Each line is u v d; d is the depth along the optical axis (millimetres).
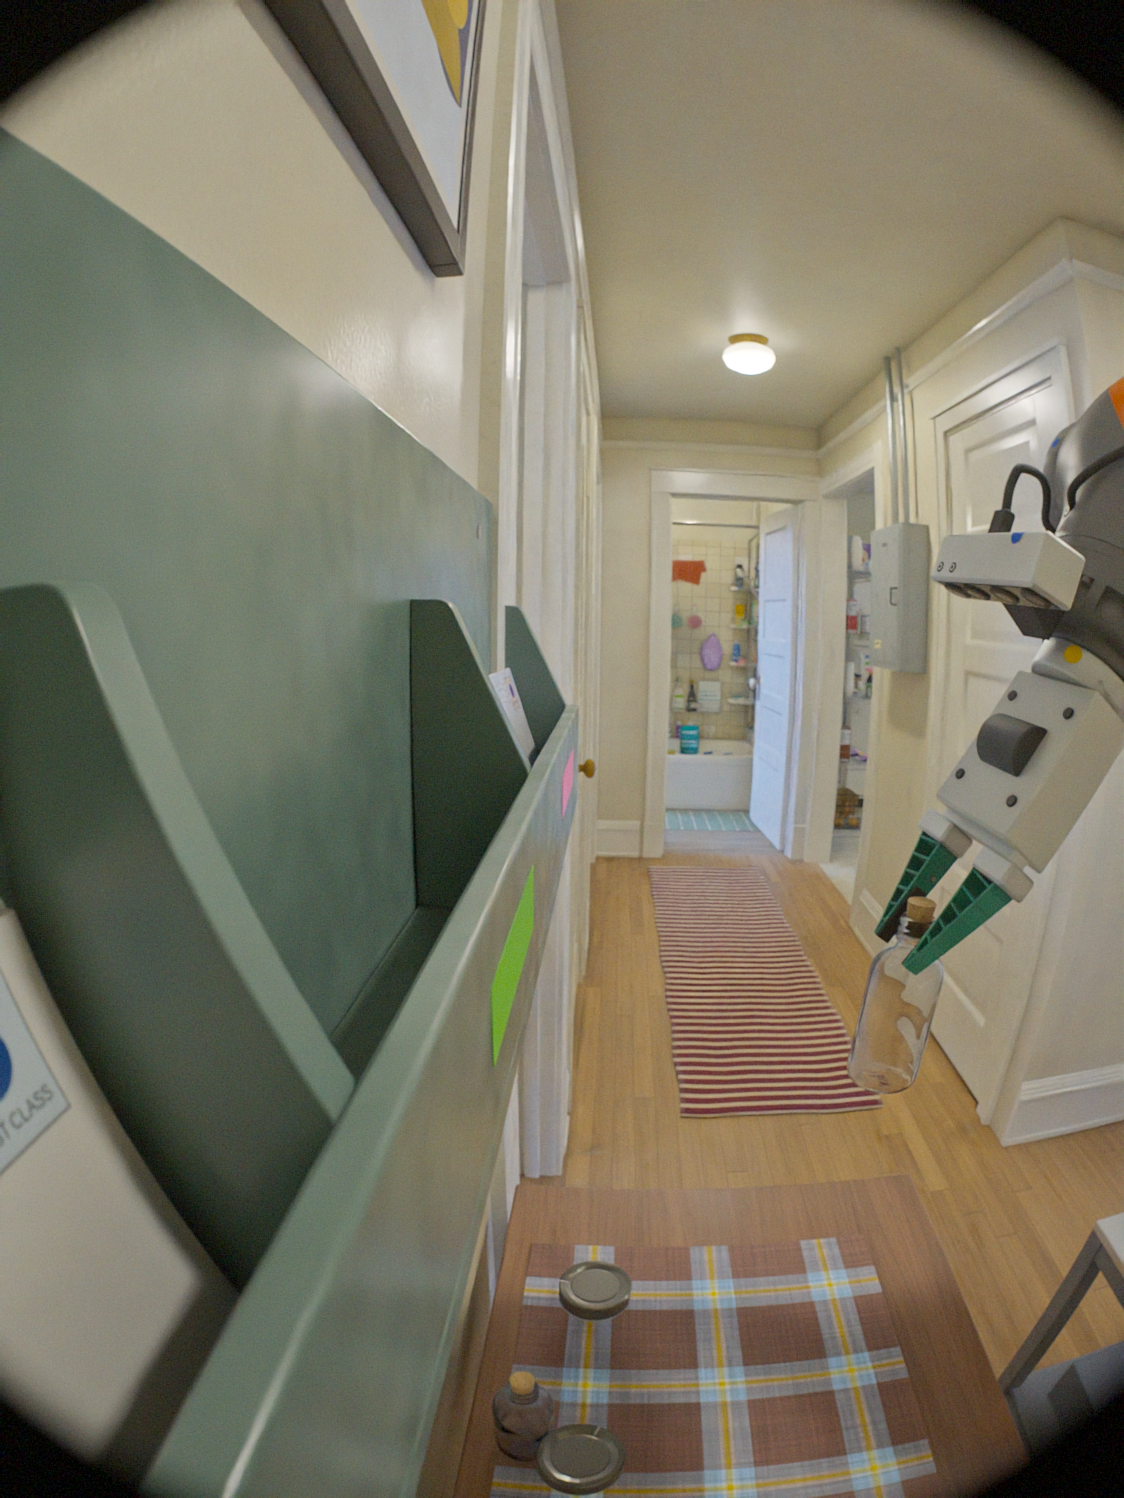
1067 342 1335
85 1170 88
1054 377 1414
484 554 539
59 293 92
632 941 3139
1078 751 278
